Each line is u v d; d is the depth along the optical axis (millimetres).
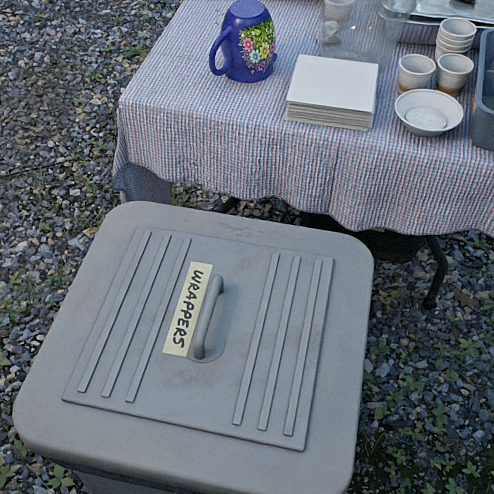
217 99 1127
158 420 865
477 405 1547
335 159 1092
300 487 810
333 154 1086
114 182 1259
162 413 868
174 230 1099
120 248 1072
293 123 1084
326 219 1774
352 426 864
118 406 875
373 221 1165
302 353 926
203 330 904
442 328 1702
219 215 1122
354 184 1107
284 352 931
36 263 1852
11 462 1464
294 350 933
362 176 1091
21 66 2494
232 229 1101
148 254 1053
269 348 935
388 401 1561
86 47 2589
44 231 1921
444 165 1041
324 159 1097
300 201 1171
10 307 1741
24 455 1456
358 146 1061
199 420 861
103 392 884
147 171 1337
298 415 866
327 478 818
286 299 989
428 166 1049
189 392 888
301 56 1145
